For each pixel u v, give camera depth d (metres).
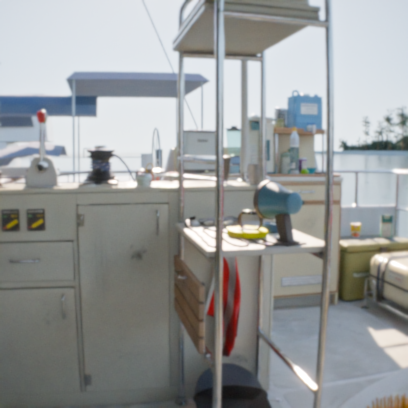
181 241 1.991
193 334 1.585
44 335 1.944
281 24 1.473
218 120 1.342
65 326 1.958
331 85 1.409
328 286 1.475
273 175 3.257
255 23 1.472
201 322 1.500
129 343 2.018
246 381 1.968
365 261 3.505
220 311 1.401
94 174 2.131
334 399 2.066
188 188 2.014
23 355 1.935
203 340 1.508
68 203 1.925
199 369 2.107
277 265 3.325
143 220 1.977
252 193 2.070
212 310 2.043
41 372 1.957
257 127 3.486
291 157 3.350
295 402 2.059
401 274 2.966
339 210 3.376
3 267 1.885
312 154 3.796
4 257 1.882
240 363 2.143
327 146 1.433
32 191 1.892
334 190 3.353
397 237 3.743
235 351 2.131
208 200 2.036
